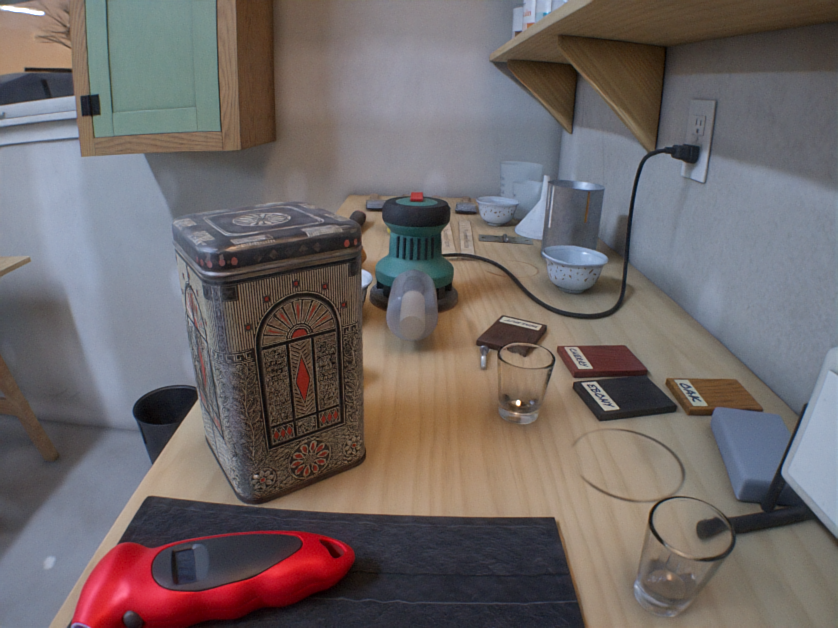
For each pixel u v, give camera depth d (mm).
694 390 479
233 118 1109
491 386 502
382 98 1366
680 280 722
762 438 378
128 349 1691
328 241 309
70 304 1632
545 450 408
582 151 1203
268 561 257
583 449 409
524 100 1356
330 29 1297
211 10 1017
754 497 334
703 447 406
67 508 1414
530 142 1399
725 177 597
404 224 635
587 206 840
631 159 907
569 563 300
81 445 1712
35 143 1419
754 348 534
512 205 1100
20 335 1689
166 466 373
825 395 253
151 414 1611
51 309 1642
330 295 324
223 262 275
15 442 1679
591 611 265
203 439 408
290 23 1292
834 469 240
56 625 233
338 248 315
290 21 1289
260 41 1202
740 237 567
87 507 1431
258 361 308
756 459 354
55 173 1457
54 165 1447
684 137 702
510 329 608
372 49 1316
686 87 686
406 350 570
